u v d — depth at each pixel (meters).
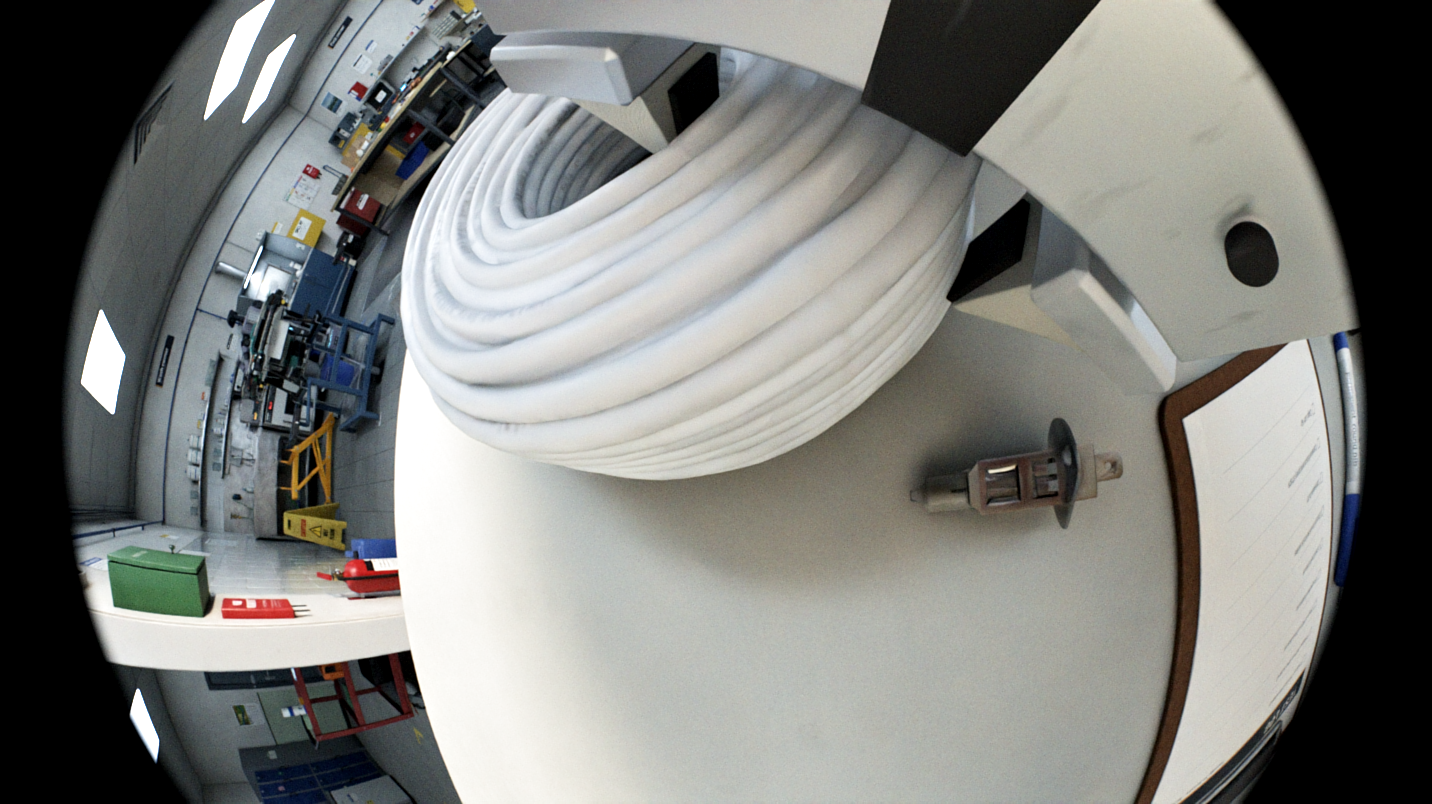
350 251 3.415
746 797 0.076
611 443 0.052
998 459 0.065
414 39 2.055
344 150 2.815
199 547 0.713
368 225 2.652
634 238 0.051
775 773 0.076
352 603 0.896
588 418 0.052
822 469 0.089
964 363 0.080
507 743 0.111
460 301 0.068
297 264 2.563
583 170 0.108
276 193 2.036
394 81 2.521
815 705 0.078
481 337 0.061
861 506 0.084
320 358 2.636
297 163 2.215
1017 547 0.068
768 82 0.051
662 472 0.082
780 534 0.090
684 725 0.088
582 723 0.100
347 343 2.814
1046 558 0.064
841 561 0.083
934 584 0.074
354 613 0.796
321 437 2.855
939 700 0.066
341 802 0.888
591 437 0.052
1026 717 0.055
